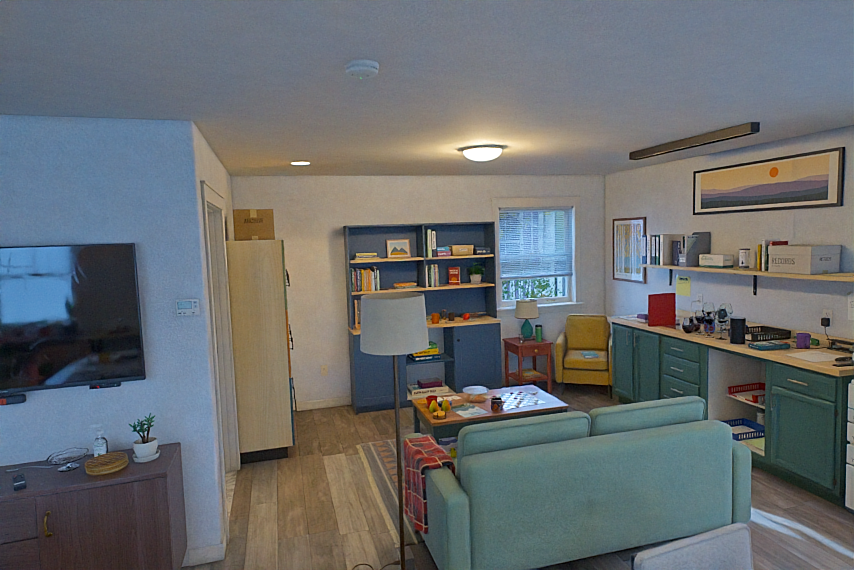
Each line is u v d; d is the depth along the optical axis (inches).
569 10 62.05
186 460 116.76
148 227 111.18
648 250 209.12
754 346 151.24
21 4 56.74
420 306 94.46
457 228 233.04
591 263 253.65
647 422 114.02
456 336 221.48
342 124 119.64
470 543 98.76
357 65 76.75
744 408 175.60
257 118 111.28
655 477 108.55
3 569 94.53
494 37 69.61
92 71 78.66
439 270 232.27
